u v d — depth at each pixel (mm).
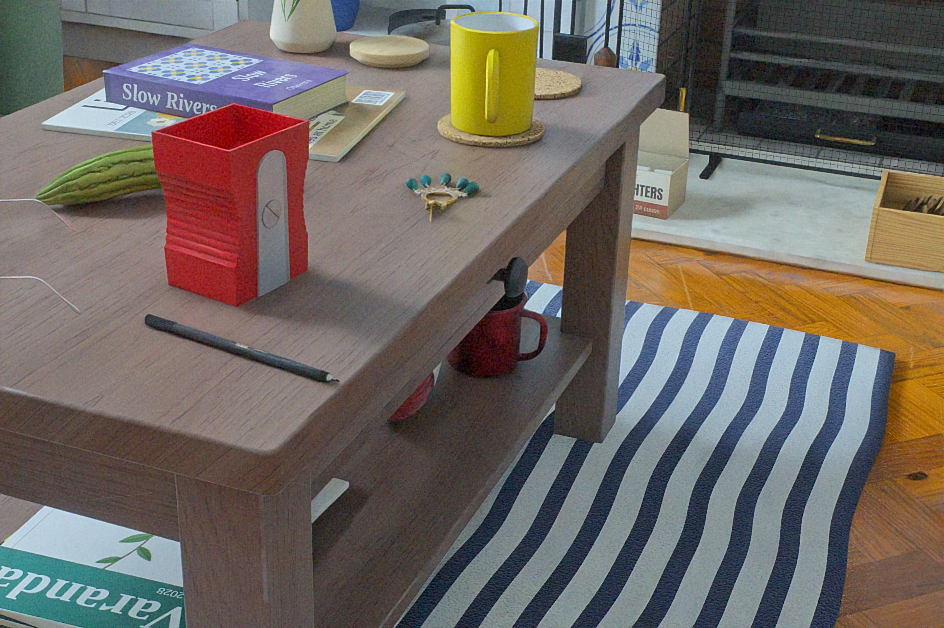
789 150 2526
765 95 2545
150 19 2910
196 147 882
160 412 787
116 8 2931
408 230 1050
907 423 1678
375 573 1137
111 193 1076
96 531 1149
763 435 1624
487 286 1159
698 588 1350
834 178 2393
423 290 951
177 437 771
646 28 2506
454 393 1421
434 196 1119
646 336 1850
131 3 2912
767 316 1944
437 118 1310
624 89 1419
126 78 1281
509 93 1228
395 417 1335
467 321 1133
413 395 1326
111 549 1127
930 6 2619
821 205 2270
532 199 1119
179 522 825
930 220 2003
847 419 1657
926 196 2169
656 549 1410
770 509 1476
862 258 2069
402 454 1308
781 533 1434
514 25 1269
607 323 1531
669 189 2167
